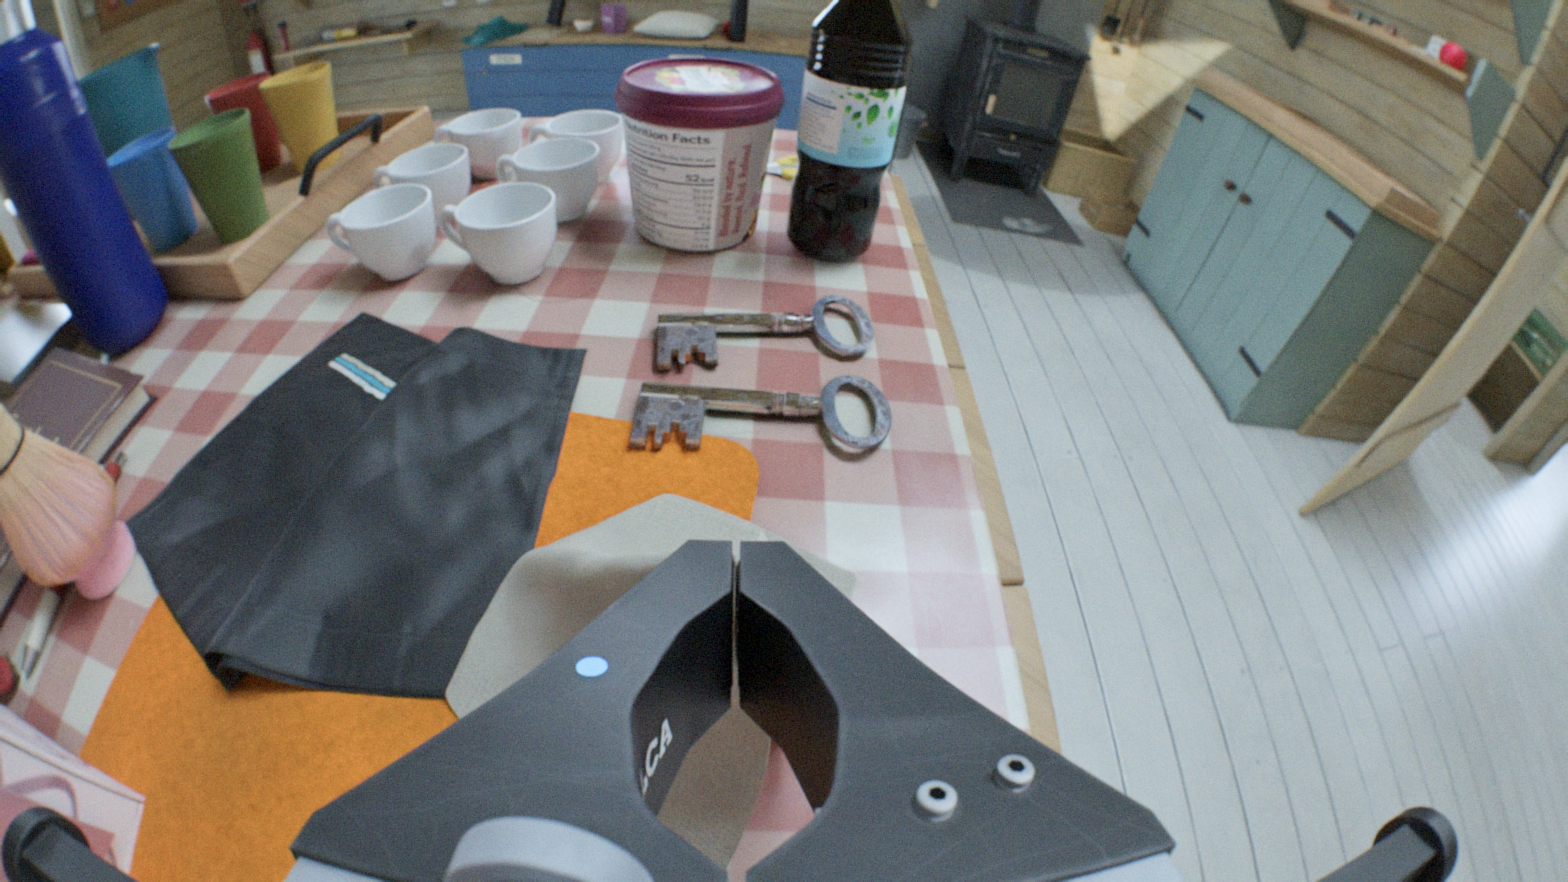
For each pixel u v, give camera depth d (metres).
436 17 2.271
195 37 1.840
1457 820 0.663
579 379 0.299
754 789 0.143
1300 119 1.416
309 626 0.178
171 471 0.219
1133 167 2.455
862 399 0.315
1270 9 1.352
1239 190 1.461
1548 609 1.086
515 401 0.277
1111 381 1.592
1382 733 0.855
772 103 0.340
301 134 0.419
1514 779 0.688
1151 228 1.934
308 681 0.167
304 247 0.370
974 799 0.051
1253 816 0.764
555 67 2.207
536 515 0.235
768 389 0.312
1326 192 1.124
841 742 0.060
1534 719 0.797
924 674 0.073
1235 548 1.206
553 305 0.343
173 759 0.131
